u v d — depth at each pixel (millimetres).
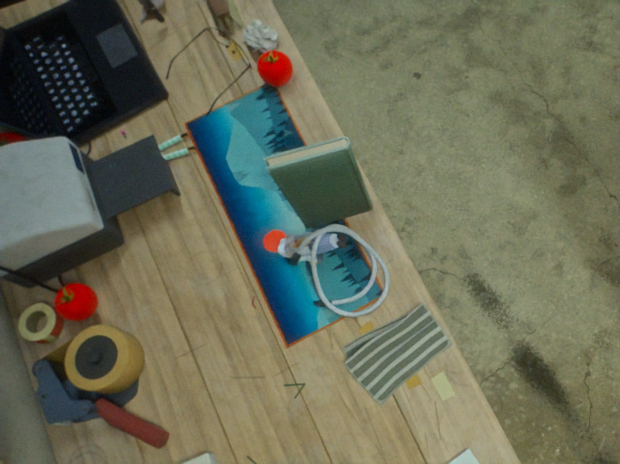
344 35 2237
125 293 1063
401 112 2139
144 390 1015
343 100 2164
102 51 1183
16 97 1094
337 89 2178
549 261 1962
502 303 1933
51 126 1129
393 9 2255
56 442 1001
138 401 1010
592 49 2161
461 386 986
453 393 983
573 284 1936
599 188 2019
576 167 2044
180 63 1184
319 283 1014
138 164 1063
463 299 1944
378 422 978
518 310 1924
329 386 999
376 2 2267
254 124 1136
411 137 2111
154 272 1070
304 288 1045
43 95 1164
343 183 966
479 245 1991
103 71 1171
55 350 989
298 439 979
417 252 1997
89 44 1190
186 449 985
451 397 982
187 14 1215
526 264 1964
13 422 948
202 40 1196
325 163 899
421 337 1000
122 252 1084
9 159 981
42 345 1047
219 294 1053
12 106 1069
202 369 1019
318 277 1049
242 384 1008
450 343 1004
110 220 1050
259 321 1036
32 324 1046
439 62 2183
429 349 1003
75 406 956
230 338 1031
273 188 1099
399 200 2050
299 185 935
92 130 1136
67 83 1166
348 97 2166
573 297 1925
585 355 1874
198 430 992
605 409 1827
